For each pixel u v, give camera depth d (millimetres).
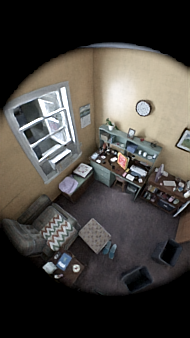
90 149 2820
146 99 1602
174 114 1525
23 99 1074
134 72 1429
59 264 1312
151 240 2117
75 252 1901
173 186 2031
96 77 1760
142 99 1633
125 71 1478
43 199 1882
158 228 2274
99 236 1783
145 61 1260
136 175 2051
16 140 1242
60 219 1811
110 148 2666
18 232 1218
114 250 1961
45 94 1367
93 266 1780
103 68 1598
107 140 2400
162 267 1801
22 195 1654
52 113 1574
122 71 1498
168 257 1768
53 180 2166
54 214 1879
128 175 2176
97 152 2545
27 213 1700
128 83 1578
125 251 1974
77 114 1930
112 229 2220
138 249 2004
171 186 2028
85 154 2730
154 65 1243
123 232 2195
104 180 2694
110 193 2739
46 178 1963
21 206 1713
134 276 1705
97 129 2573
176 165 2051
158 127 1788
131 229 2241
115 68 1514
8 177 1334
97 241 1729
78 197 2510
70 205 2477
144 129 1948
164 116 1623
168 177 2161
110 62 1483
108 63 1507
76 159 2489
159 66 1221
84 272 1704
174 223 2351
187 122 1493
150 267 1806
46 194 2155
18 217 1730
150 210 2526
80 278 1632
